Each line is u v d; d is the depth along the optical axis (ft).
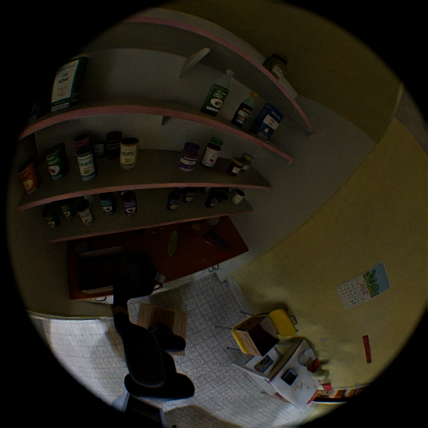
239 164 2.173
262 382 1.924
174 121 1.633
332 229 2.274
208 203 2.736
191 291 4.718
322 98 1.292
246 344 2.675
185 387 0.331
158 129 1.603
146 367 0.334
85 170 0.772
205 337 3.543
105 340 1.516
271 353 3.166
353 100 0.644
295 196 2.614
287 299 3.300
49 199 0.432
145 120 1.353
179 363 2.315
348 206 1.920
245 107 1.344
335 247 2.215
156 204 2.240
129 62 0.429
